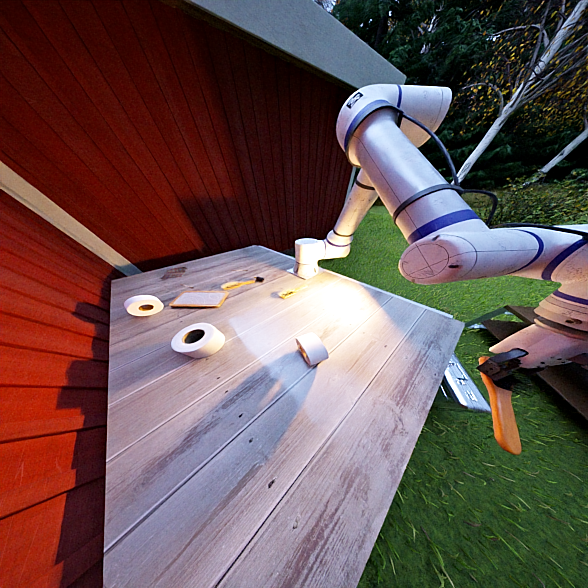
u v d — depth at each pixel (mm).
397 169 263
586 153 6290
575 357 207
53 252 881
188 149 1326
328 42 1268
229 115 1341
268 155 1734
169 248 1739
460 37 4285
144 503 303
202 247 1957
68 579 257
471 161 4525
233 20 946
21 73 801
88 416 442
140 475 333
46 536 275
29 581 239
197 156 1395
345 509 292
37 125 905
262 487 316
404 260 252
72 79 882
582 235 171
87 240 1312
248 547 263
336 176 2532
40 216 1028
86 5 790
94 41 854
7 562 236
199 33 1023
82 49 849
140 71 986
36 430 345
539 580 530
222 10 904
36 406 382
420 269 228
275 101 1473
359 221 680
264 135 1593
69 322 632
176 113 1167
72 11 776
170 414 423
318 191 2508
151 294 916
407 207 252
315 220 2921
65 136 970
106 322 795
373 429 385
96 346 654
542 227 185
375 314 724
